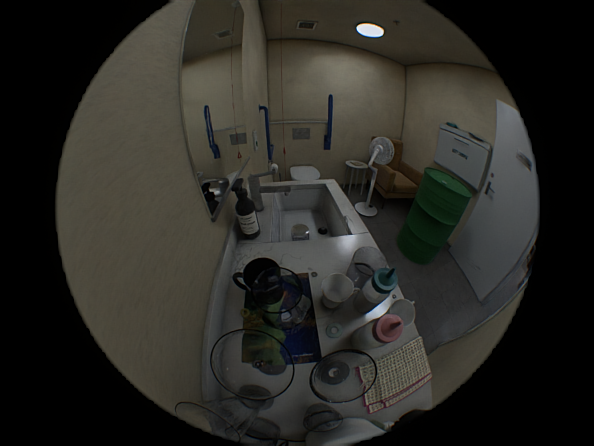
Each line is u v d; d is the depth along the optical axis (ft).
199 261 0.830
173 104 0.507
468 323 1.345
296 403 0.344
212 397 0.231
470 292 2.221
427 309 2.586
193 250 0.783
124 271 0.243
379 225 5.801
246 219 1.438
